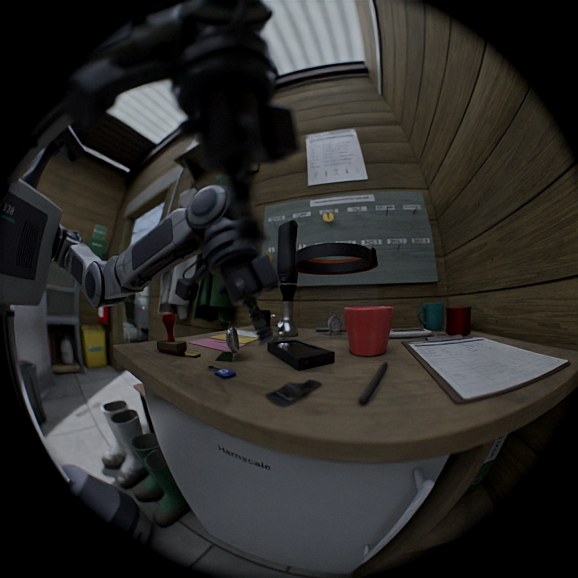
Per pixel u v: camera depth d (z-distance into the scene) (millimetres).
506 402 63
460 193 399
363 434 100
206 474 182
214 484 174
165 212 1230
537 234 128
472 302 397
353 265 495
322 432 108
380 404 140
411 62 273
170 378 176
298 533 109
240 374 228
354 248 349
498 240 261
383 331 303
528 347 128
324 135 835
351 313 327
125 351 222
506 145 135
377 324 301
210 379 198
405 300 628
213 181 1029
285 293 562
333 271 527
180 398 150
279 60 837
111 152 1364
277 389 189
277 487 144
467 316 339
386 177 705
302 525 115
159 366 203
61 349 820
